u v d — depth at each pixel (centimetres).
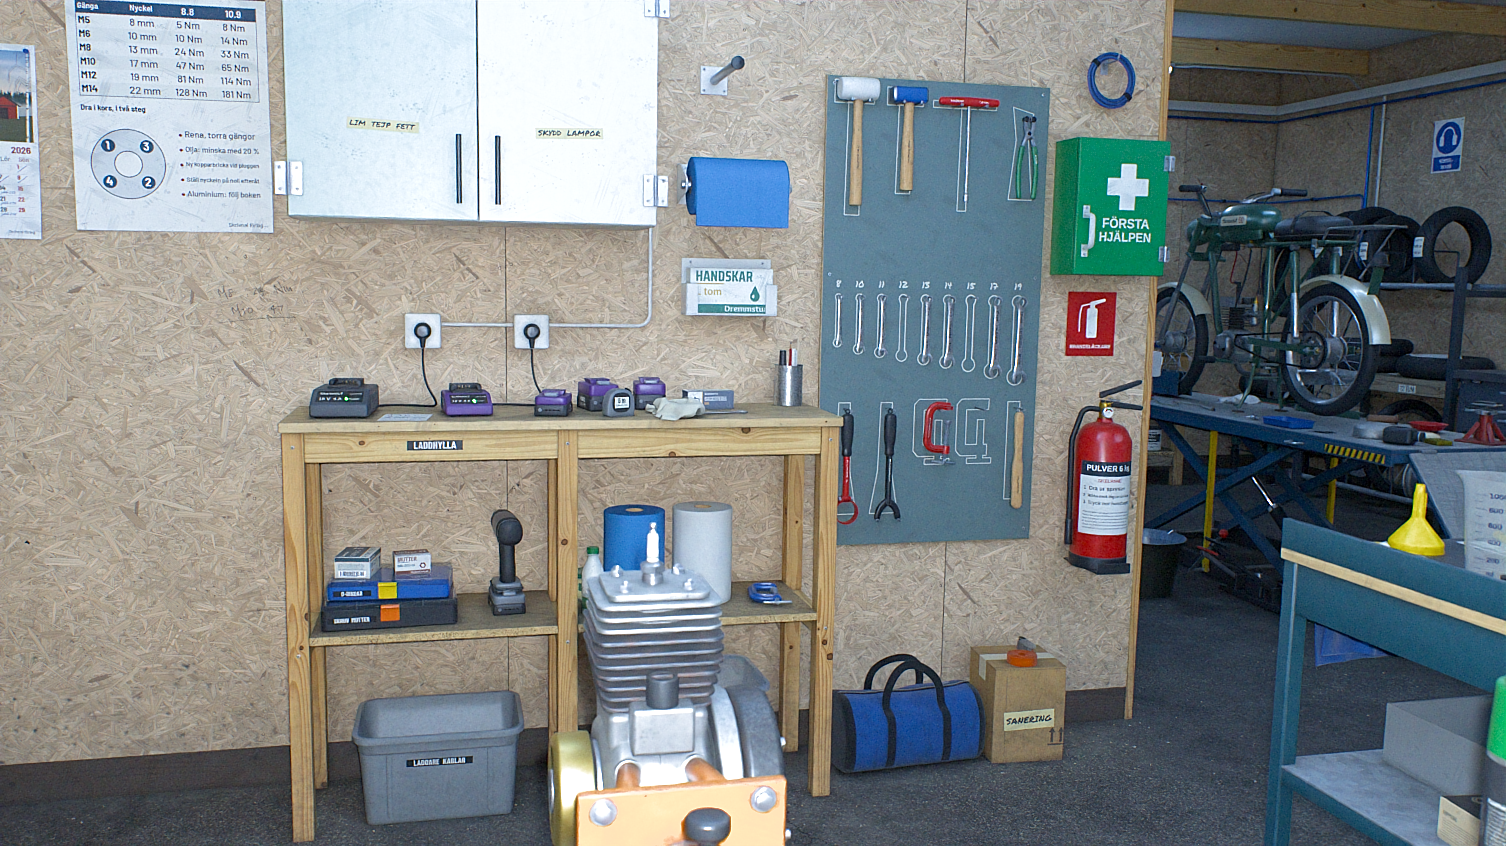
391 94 258.2
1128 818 288.1
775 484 319.8
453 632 271.2
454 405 271.8
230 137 278.1
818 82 309.1
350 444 261.3
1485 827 91.9
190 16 273.0
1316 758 198.6
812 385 318.8
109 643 285.5
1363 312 472.0
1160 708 363.6
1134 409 327.8
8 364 273.2
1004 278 326.3
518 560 306.1
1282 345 511.1
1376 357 471.9
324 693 294.2
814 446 286.3
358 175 258.7
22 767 284.5
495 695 304.2
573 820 105.8
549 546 302.8
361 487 294.8
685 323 308.7
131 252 276.3
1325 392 781.8
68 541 280.7
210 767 294.6
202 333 282.0
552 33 264.5
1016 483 329.8
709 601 106.5
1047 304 331.9
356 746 302.3
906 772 312.9
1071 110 326.5
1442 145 686.8
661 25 298.1
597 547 284.9
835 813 288.0
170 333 280.3
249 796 291.7
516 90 264.2
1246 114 817.9
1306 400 507.2
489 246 294.9
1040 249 327.7
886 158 314.3
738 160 293.1
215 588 289.7
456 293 294.4
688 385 310.9
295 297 285.8
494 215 266.3
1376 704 370.5
